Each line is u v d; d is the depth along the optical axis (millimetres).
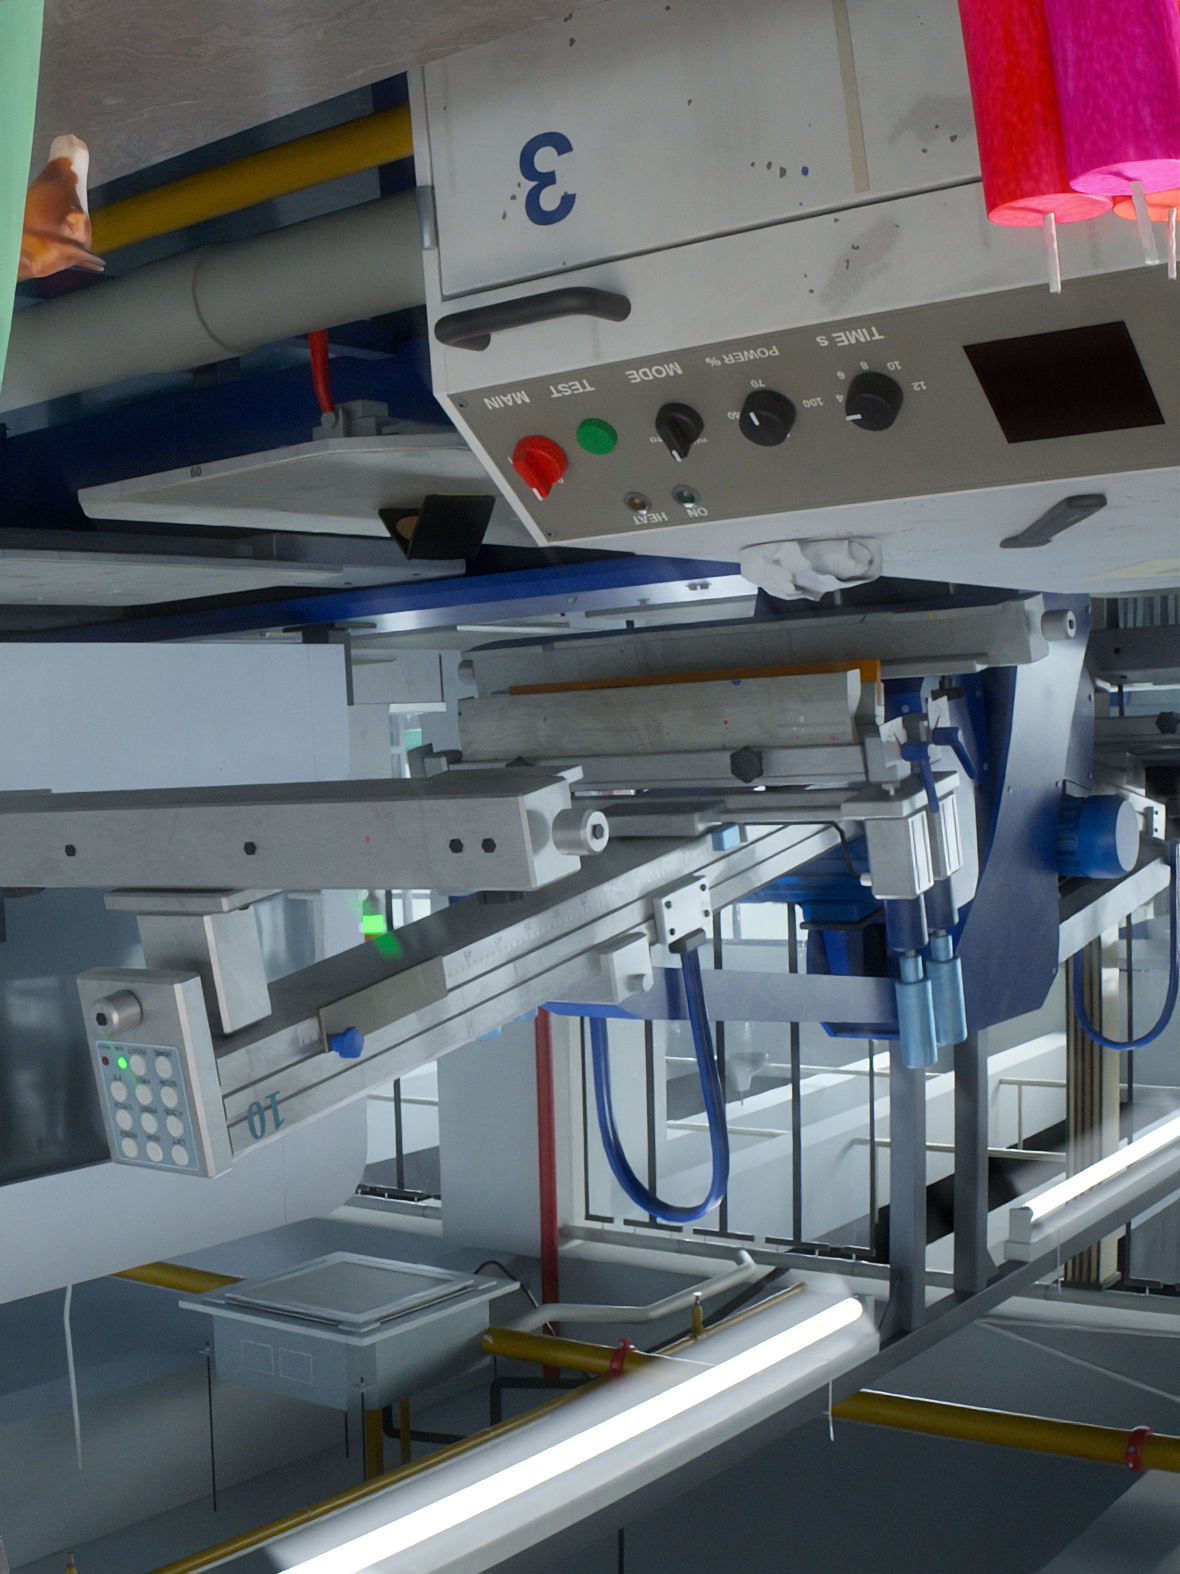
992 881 2551
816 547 1286
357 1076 1781
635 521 1207
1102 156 269
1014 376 965
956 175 935
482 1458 8187
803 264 1008
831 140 986
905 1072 2633
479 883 1460
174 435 2821
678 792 2286
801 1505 7283
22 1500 7346
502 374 1163
